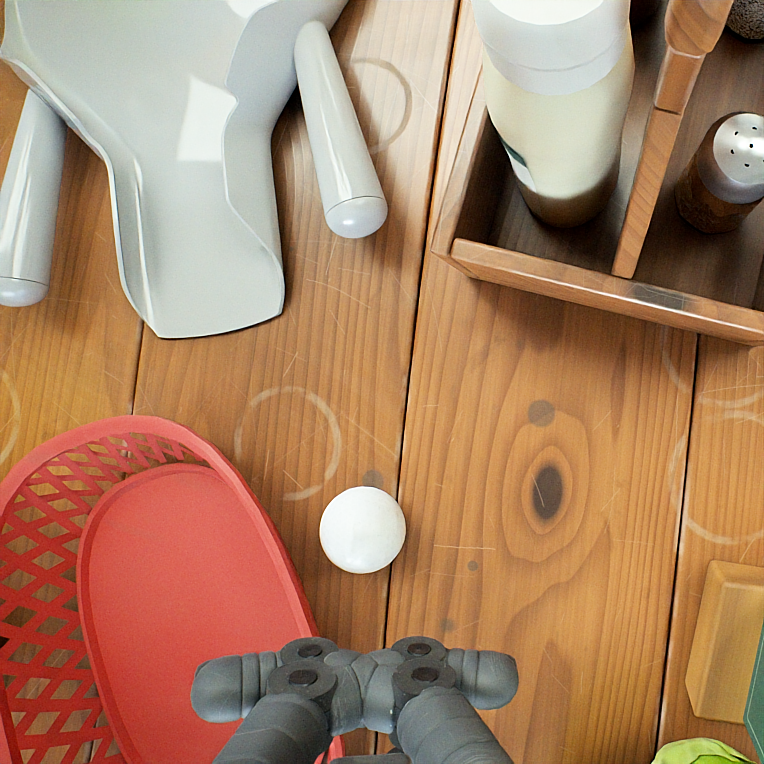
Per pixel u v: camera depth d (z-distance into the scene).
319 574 0.346
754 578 0.322
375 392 0.355
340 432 0.353
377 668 0.172
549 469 0.352
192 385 0.355
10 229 0.320
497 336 0.358
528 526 0.349
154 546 0.343
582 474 0.352
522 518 0.350
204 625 0.339
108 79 0.368
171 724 0.334
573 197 0.289
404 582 0.346
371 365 0.357
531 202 0.313
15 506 0.311
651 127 0.194
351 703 0.163
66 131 0.351
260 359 0.357
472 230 0.311
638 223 0.239
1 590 0.307
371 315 0.359
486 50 0.189
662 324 0.359
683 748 0.292
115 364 0.356
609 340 0.358
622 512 0.350
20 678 0.307
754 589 0.310
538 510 0.350
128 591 0.341
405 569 0.347
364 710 0.165
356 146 0.329
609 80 0.200
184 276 0.357
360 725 0.167
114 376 0.356
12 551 0.312
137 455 0.334
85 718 0.338
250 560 0.343
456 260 0.282
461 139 0.281
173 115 0.366
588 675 0.342
